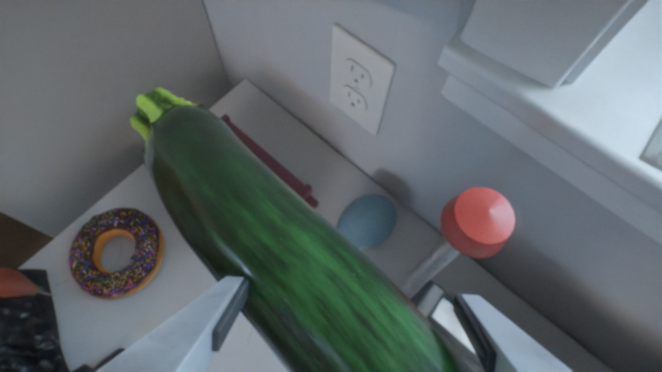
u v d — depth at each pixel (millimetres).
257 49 520
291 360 122
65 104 468
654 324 359
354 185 543
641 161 233
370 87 398
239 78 634
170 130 174
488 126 320
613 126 242
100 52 461
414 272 318
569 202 325
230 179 152
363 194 538
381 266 500
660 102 249
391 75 360
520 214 379
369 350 110
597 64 260
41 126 462
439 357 111
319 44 414
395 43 336
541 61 241
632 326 381
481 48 259
